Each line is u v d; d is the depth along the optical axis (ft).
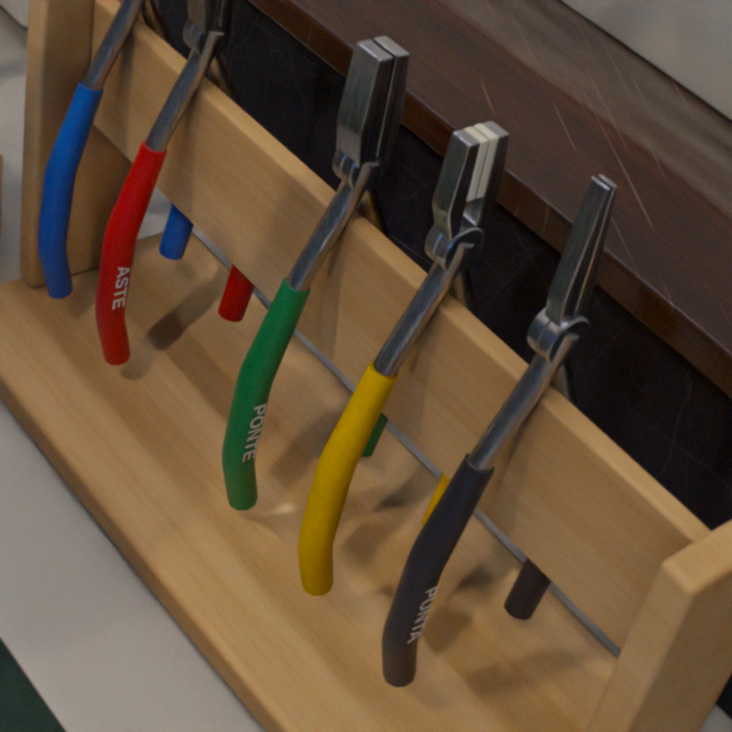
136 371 1.579
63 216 1.496
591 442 1.085
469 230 1.131
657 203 1.380
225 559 1.409
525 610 1.334
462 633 1.387
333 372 1.686
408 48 1.518
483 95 1.472
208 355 1.615
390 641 1.219
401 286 1.203
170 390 1.566
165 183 1.451
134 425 1.520
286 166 1.282
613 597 1.115
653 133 1.472
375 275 1.226
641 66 1.572
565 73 1.533
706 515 1.349
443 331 1.178
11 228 1.786
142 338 1.619
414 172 1.529
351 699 1.312
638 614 1.013
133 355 1.596
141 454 1.492
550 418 1.109
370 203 1.240
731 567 0.984
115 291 1.437
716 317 1.265
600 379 1.406
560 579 1.159
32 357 1.569
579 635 1.406
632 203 1.372
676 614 0.980
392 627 1.210
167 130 1.357
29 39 1.464
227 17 1.312
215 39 1.316
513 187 1.378
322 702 1.305
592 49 1.582
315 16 1.540
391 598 1.406
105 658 1.349
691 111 1.519
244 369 1.285
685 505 1.367
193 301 1.677
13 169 1.875
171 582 1.379
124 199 1.386
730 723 1.402
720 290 1.294
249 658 1.328
